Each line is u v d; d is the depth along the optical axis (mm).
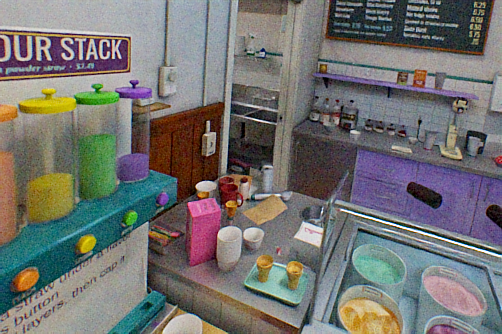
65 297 760
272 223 1345
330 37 3150
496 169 2310
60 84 744
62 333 769
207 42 1460
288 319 894
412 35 2870
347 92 3190
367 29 3009
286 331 887
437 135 2896
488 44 2697
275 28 3399
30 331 695
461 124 2843
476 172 2267
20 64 663
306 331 884
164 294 1079
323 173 2729
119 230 742
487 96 2740
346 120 2962
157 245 1089
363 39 3034
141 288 997
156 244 1094
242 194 1502
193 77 1423
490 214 860
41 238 615
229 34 1621
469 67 2771
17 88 665
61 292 748
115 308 911
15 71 657
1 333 640
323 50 3236
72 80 768
